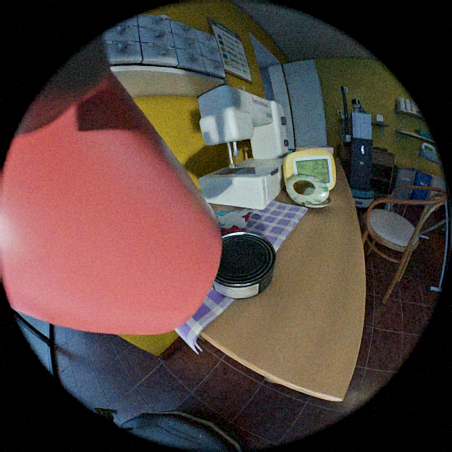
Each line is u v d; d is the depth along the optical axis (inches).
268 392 15.69
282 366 3.29
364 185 53.25
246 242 7.38
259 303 5.70
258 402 14.27
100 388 13.99
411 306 14.90
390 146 49.61
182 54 9.00
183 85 13.84
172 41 7.39
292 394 14.03
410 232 16.44
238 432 9.12
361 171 51.09
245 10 16.60
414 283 18.58
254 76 30.92
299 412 10.27
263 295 6.00
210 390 17.69
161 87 12.58
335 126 70.00
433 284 13.07
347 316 3.92
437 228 24.29
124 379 18.16
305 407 10.78
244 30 21.56
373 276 28.50
